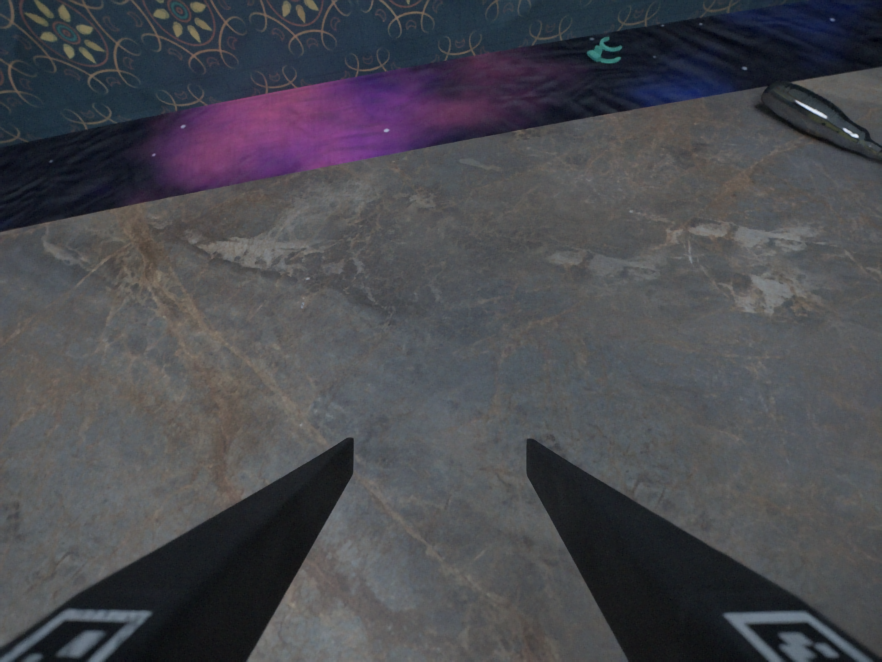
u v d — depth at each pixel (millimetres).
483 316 269
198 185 349
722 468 216
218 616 57
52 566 215
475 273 286
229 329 278
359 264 296
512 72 395
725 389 236
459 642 189
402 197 325
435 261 293
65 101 369
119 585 53
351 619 196
